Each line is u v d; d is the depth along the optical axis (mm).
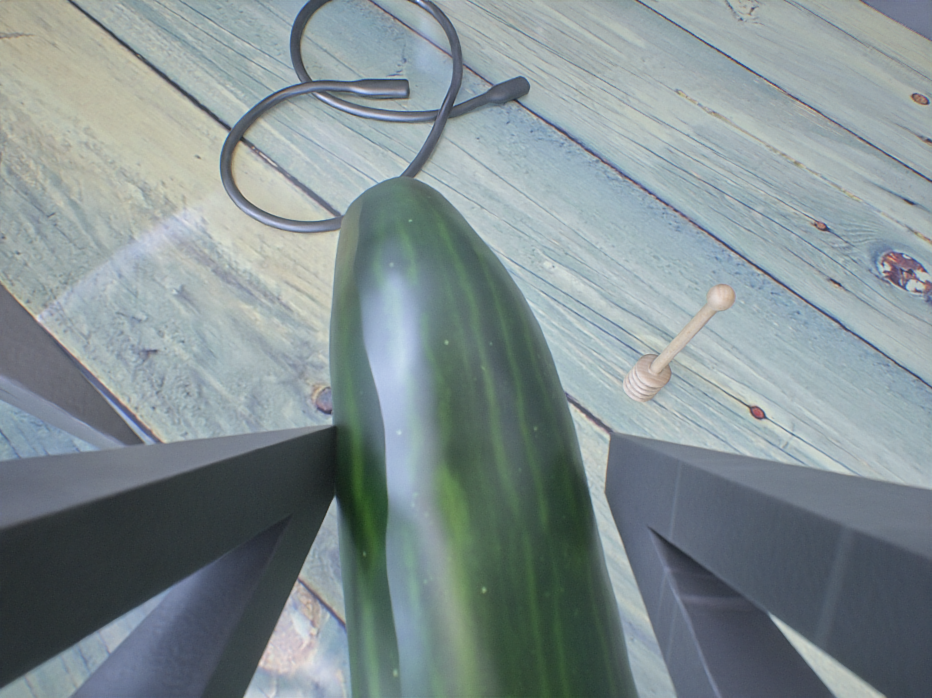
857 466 385
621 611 338
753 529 55
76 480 50
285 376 374
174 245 403
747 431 388
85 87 449
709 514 63
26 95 441
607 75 503
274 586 78
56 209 406
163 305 386
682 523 70
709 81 511
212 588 72
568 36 517
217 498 62
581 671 77
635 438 89
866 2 569
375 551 81
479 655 73
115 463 58
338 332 101
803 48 538
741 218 456
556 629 78
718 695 62
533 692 73
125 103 446
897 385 411
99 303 382
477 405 87
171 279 393
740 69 520
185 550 57
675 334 411
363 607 81
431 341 90
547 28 519
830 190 475
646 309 417
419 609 76
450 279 98
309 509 88
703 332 414
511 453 85
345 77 476
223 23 487
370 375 90
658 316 416
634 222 446
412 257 100
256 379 372
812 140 495
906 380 414
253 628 73
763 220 457
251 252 407
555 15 526
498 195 444
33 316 375
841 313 430
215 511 62
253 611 72
